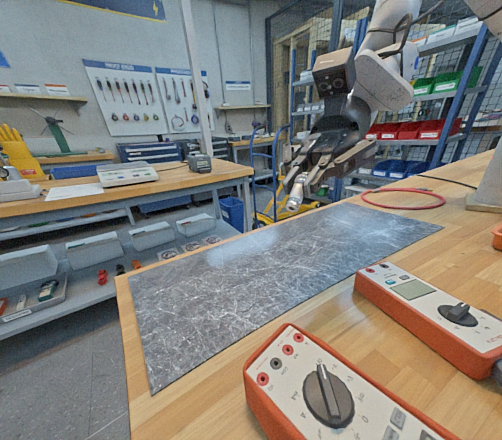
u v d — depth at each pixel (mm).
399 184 889
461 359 272
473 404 251
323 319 340
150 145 2978
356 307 358
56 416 1184
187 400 261
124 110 3125
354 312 350
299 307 363
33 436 1132
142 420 250
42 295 1466
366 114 341
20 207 1115
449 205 682
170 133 3491
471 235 531
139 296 409
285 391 220
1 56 2569
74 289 1544
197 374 283
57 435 1120
